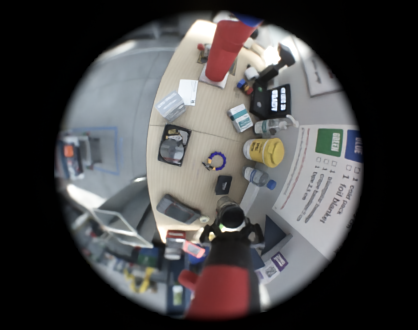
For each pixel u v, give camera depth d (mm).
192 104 244
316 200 104
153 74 606
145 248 1101
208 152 315
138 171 1004
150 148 257
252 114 304
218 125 291
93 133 534
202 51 156
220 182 348
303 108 142
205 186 357
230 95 260
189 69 189
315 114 104
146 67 511
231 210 184
